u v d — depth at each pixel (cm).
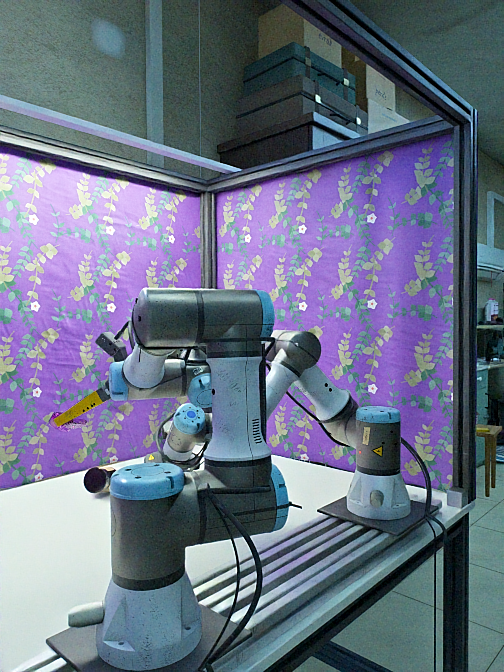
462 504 117.5
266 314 66.3
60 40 183.6
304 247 156.8
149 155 210.2
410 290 133.5
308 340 99.0
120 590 59.3
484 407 404.1
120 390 78.8
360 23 82.3
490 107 391.8
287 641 69.5
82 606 60.2
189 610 61.9
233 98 247.6
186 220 178.5
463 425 120.4
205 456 65.8
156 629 57.8
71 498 126.2
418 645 183.4
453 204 120.8
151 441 167.9
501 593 217.7
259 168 161.4
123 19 202.4
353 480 105.3
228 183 170.9
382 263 139.6
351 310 145.7
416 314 132.8
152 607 58.3
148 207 166.2
